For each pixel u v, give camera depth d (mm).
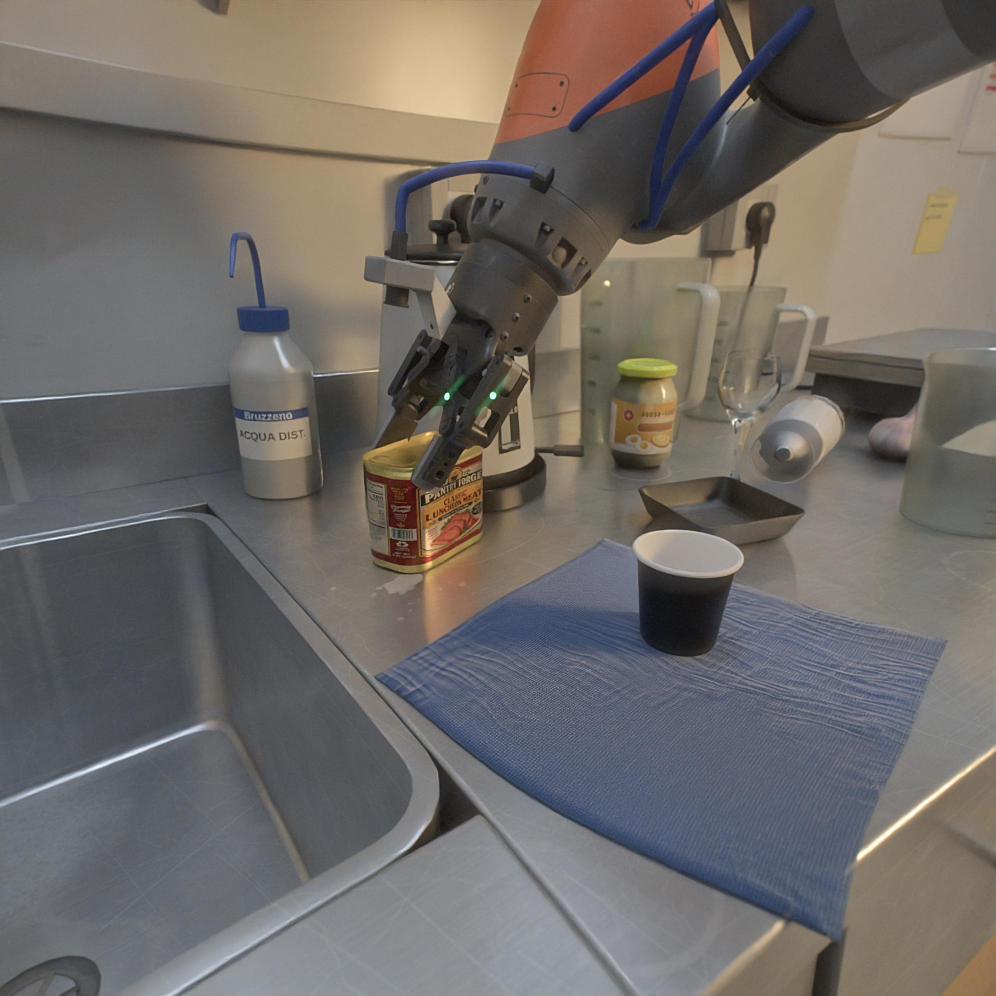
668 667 394
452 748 333
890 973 357
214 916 503
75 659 602
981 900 419
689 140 407
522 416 625
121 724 641
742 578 499
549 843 283
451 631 426
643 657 403
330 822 454
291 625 443
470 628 430
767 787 312
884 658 407
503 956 243
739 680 384
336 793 431
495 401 444
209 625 643
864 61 330
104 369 648
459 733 340
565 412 966
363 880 271
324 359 760
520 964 240
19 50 548
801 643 420
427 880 268
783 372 1238
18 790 611
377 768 361
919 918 362
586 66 429
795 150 413
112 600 603
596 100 414
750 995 254
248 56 644
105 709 629
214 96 618
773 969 260
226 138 631
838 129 374
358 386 772
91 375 644
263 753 586
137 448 665
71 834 572
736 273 1111
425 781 315
